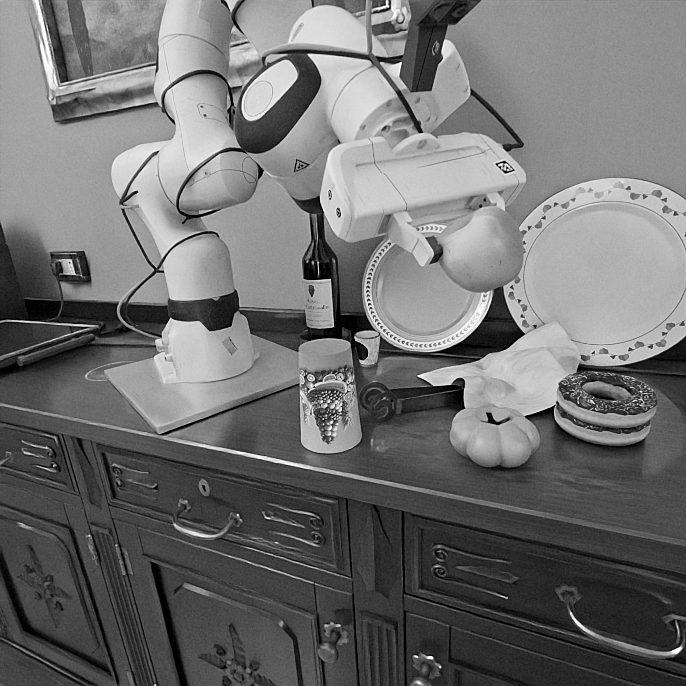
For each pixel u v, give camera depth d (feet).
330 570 1.936
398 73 1.284
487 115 2.527
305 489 1.843
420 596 1.778
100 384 2.602
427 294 2.857
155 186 2.172
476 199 1.331
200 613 2.465
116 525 2.511
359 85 1.314
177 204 2.177
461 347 2.856
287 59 1.412
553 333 2.441
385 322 2.924
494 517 1.420
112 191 3.803
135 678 3.024
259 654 2.364
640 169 2.329
